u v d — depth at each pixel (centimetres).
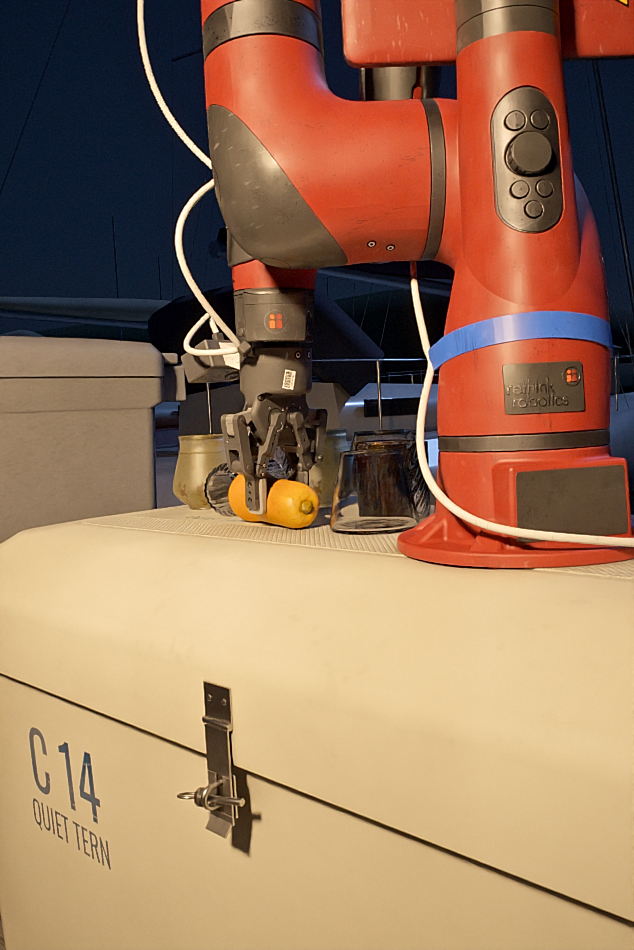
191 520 97.4
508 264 62.4
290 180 67.7
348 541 75.5
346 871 59.0
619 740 42.8
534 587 54.9
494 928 50.4
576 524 61.4
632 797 41.5
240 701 62.5
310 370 85.9
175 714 68.6
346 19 67.1
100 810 83.1
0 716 97.1
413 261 78.2
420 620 56.2
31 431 127.4
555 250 62.1
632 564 58.1
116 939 84.3
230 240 83.0
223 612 68.0
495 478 62.1
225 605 68.6
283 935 65.0
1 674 95.4
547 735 45.4
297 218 68.8
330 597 62.7
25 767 94.2
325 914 61.2
